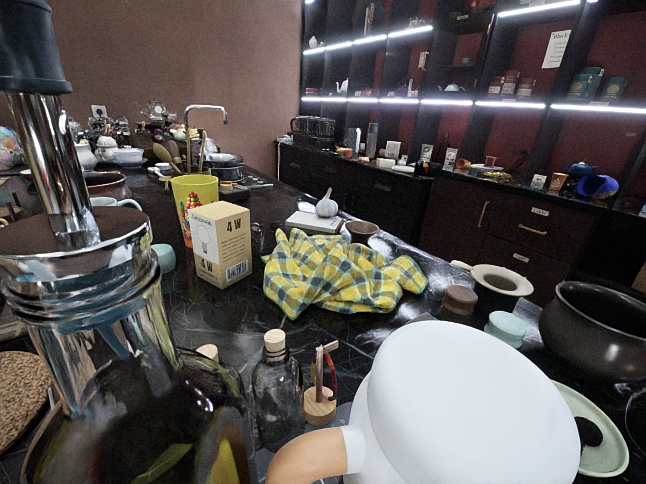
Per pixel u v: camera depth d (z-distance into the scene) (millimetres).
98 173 652
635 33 1167
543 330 322
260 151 2889
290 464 116
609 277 1124
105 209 75
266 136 2864
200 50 2249
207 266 412
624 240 1343
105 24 1864
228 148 2688
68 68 1842
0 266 52
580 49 1234
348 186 2134
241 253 423
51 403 223
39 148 53
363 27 2169
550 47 1418
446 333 141
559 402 108
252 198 831
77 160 59
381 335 348
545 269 1224
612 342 264
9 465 193
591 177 1149
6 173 900
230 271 414
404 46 2017
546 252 1208
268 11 2424
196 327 338
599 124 1330
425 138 1982
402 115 2252
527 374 120
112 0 1837
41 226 63
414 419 99
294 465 115
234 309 374
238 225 401
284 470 116
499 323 320
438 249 1656
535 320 394
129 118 2151
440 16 1628
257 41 2469
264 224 653
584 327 280
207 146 1059
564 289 331
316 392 243
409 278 434
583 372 288
